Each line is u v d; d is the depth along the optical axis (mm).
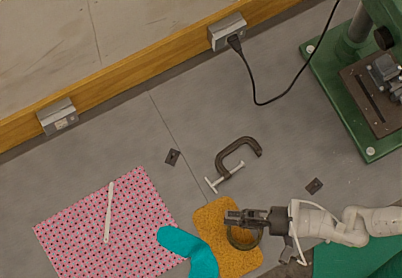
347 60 3299
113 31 2867
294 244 3216
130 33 2945
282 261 2719
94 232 3215
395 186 3264
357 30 3097
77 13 2635
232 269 3191
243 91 3332
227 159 3278
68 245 3204
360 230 2721
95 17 2716
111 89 3247
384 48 2727
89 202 3237
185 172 3266
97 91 3198
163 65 3289
